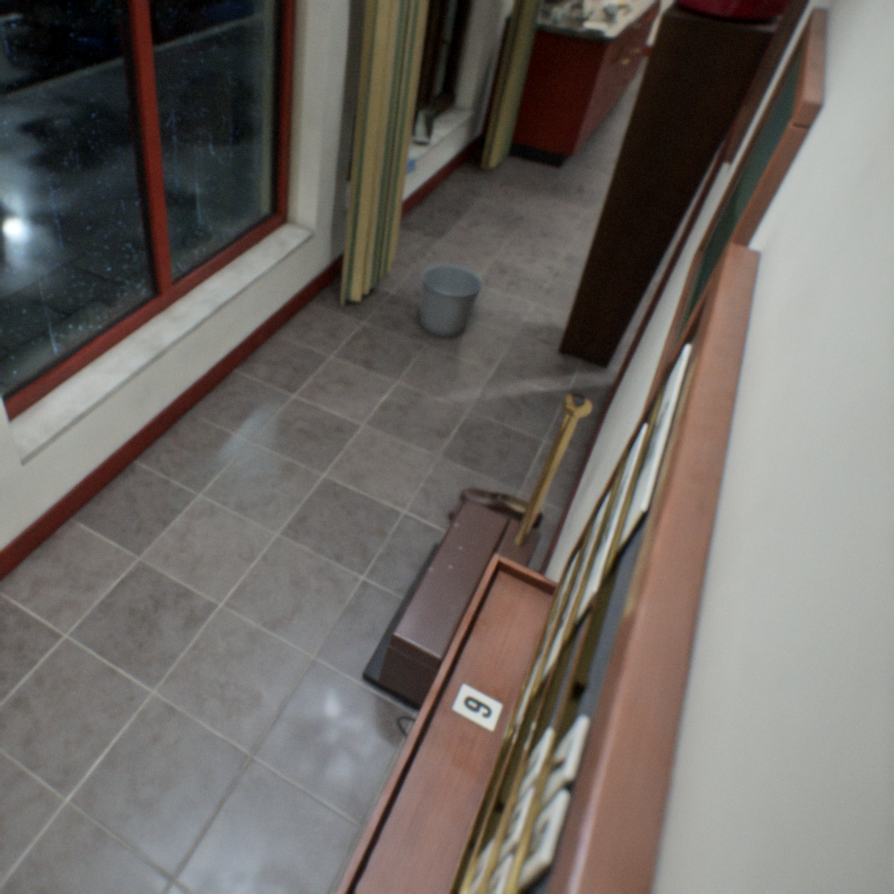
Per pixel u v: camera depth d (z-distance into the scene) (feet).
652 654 1.140
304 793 5.880
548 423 9.578
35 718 6.223
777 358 1.441
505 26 15.248
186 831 5.619
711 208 5.838
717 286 2.074
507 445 9.205
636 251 9.317
